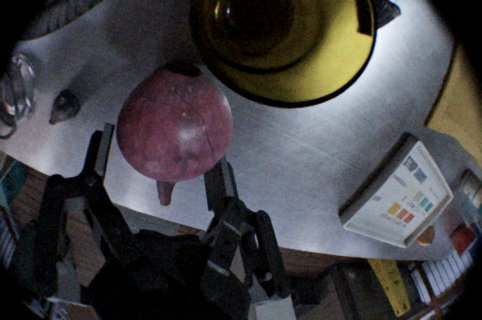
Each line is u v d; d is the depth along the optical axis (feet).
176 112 0.362
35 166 0.604
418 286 8.289
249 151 0.670
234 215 0.452
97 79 0.491
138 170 0.419
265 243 0.452
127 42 0.452
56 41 0.394
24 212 4.584
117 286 0.256
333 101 0.599
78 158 0.616
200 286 0.302
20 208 4.479
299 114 0.616
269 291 0.405
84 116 0.542
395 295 4.240
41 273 0.189
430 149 0.744
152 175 0.415
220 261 0.355
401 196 0.865
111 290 0.247
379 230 0.998
